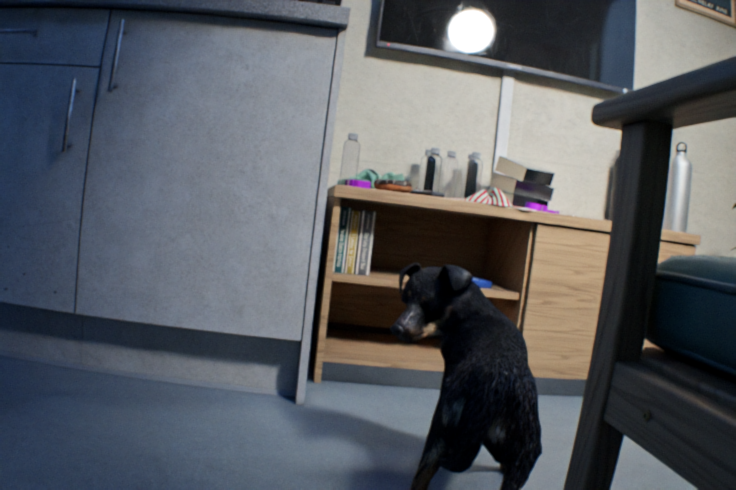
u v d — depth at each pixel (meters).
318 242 1.397
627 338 0.546
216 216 1.366
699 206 2.139
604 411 0.552
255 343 1.460
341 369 1.659
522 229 1.727
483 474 1.114
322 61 1.370
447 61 1.988
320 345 1.618
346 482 1.021
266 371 1.468
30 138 1.298
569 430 1.420
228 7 1.297
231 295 1.382
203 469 0.988
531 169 1.800
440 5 1.905
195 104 1.342
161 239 1.354
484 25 1.927
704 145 2.126
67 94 1.303
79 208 1.325
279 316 1.398
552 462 1.199
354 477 1.046
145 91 1.326
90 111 1.313
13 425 0.989
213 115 1.349
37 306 1.327
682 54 2.092
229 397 1.399
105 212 1.334
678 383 0.468
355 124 1.967
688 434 0.409
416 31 1.902
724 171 2.145
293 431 1.238
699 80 0.407
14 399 1.115
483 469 1.139
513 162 1.812
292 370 1.475
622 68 1.995
